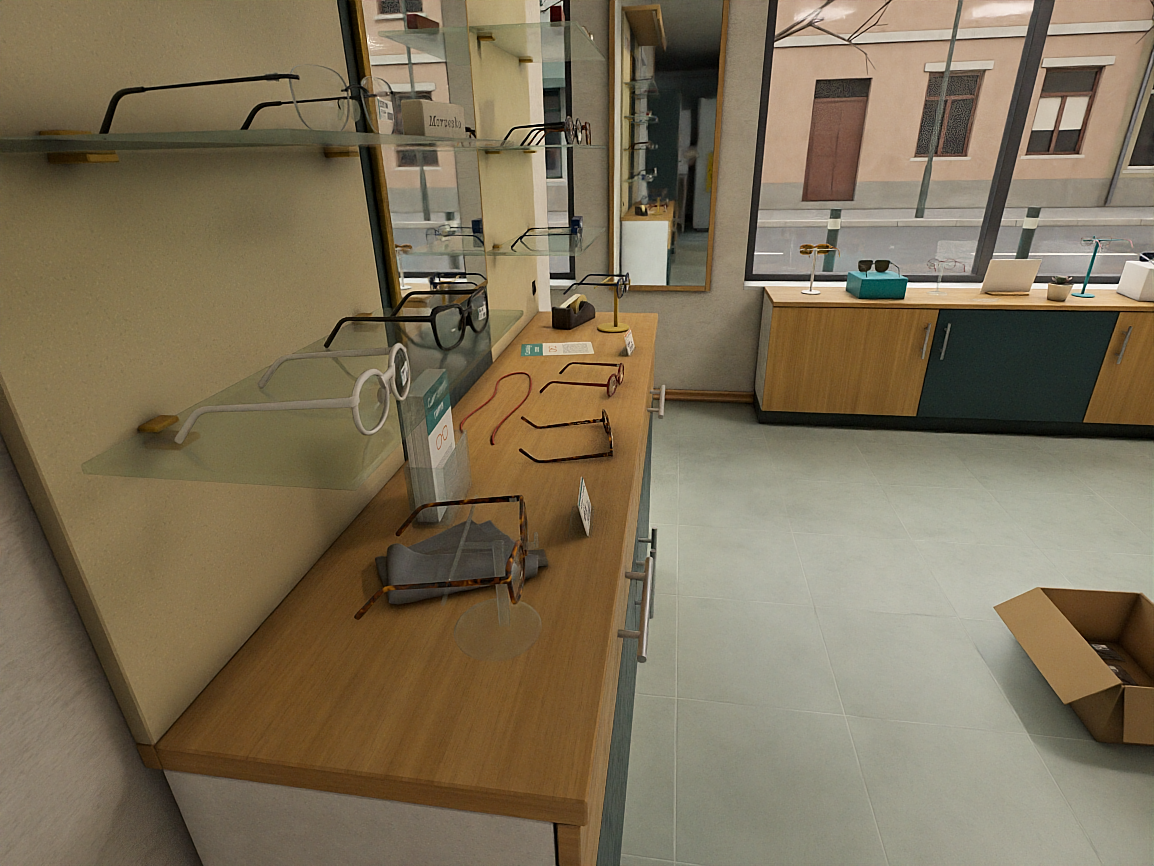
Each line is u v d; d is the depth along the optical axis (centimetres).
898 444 286.1
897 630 176.5
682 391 339.8
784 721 149.2
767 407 301.2
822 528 224.4
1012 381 279.3
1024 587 192.4
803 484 253.9
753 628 178.3
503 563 69.4
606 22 276.4
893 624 178.7
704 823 127.0
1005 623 163.5
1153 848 120.8
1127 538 215.0
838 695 156.0
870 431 299.7
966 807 129.0
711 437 297.0
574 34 280.1
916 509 234.8
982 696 154.8
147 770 51.8
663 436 299.2
